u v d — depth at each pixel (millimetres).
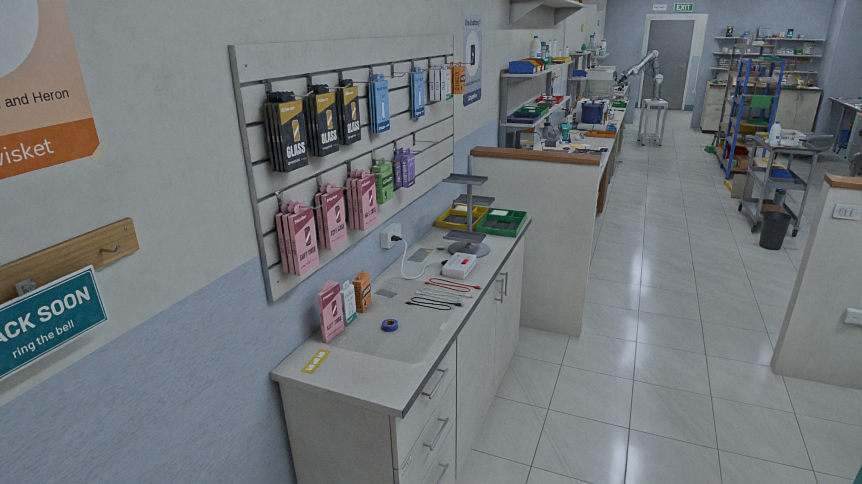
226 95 1205
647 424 2467
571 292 3096
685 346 3067
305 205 1424
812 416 2470
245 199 1317
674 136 8998
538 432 2440
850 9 7663
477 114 3038
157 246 1083
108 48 917
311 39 1476
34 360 826
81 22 863
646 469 2209
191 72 1101
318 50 1485
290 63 1377
